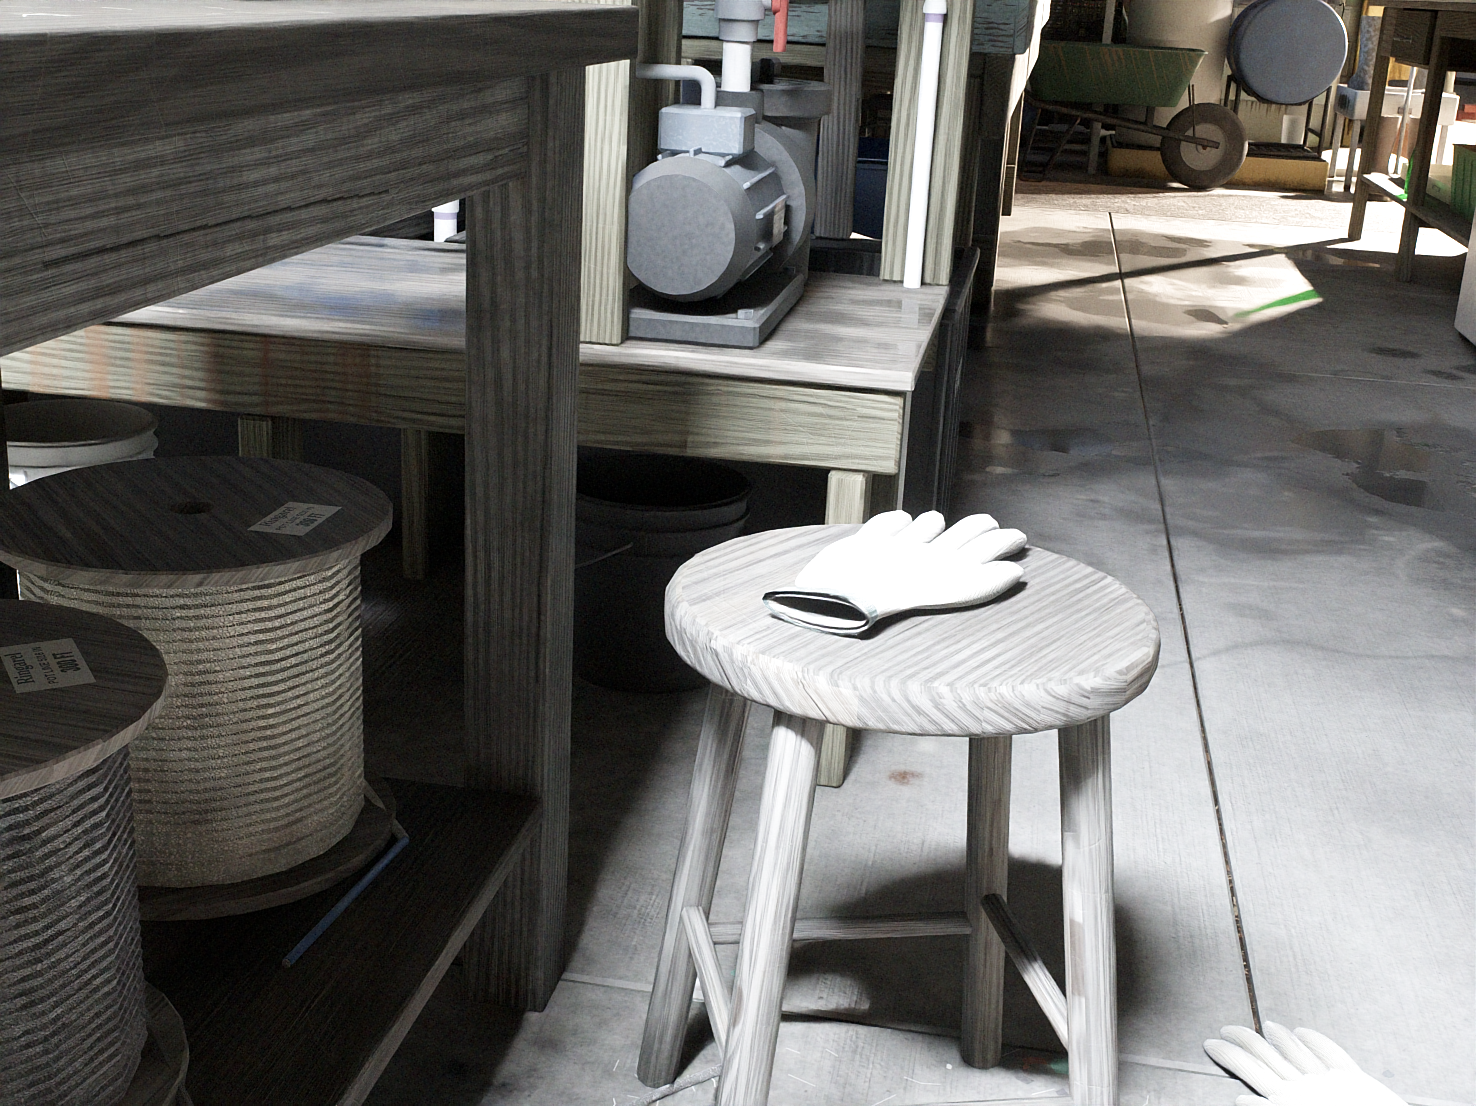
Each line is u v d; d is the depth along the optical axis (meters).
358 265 2.174
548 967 1.458
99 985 0.945
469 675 1.375
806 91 2.073
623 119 1.714
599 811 1.811
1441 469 3.329
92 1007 0.940
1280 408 3.758
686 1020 1.354
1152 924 1.647
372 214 0.966
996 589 1.120
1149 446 3.381
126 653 0.980
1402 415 3.753
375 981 1.131
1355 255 6.108
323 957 1.154
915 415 2.381
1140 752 2.019
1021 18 2.923
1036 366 4.043
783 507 2.455
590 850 1.730
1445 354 4.440
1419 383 4.087
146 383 1.903
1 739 0.868
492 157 1.163
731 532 2.087
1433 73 5.371
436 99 1.046
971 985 1.384
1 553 1.142
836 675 1.005
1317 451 3.415
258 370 1.875
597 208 1.745
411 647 2.215
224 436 2.579
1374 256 6.108
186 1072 1.025
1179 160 7.901
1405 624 2.483
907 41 2.158
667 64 1.902
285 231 0.857
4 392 2.507
